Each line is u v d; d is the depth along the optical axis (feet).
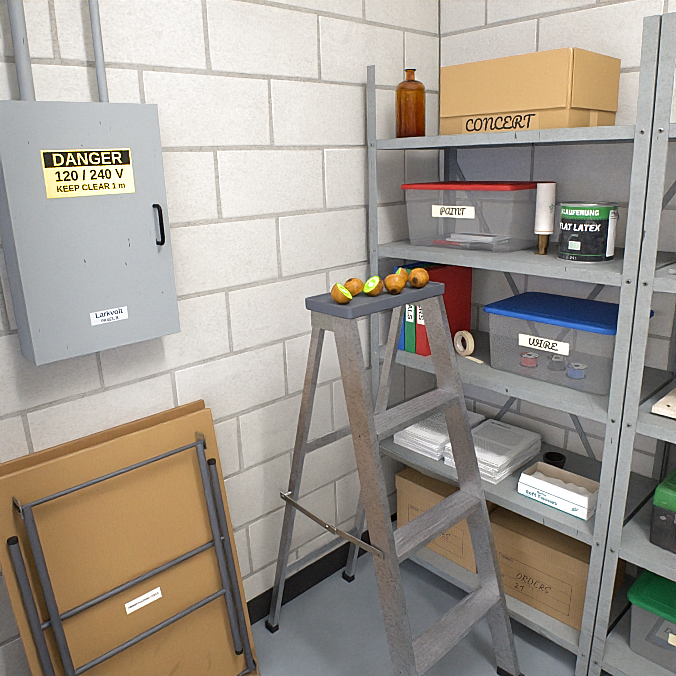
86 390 4.894
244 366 5.977
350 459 7.363
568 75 4.846
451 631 5.210
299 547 7.032
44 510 4.477
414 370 7.919
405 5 6.579
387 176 6.880
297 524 6.926
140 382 5.220
